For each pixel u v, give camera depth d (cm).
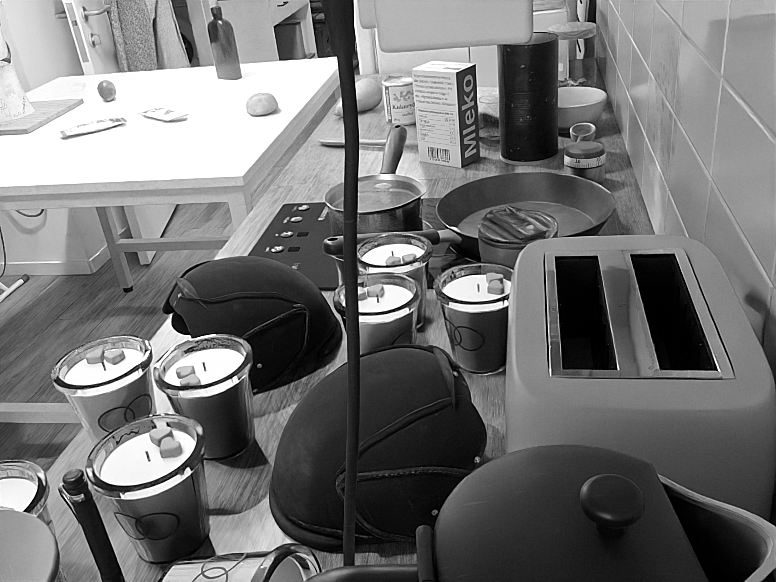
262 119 193.0
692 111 76.8
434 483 57.3
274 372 79.7
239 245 113.4
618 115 141.2
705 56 71.6
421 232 96.8
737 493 42.8
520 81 123.2
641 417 42.2
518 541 30.2
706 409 41.7
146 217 328.5
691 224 77.8
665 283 58.9
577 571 28.6
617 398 43.3
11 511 44.3
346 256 35.1
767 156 52.7
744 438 41.5
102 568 55.6
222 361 70.3
